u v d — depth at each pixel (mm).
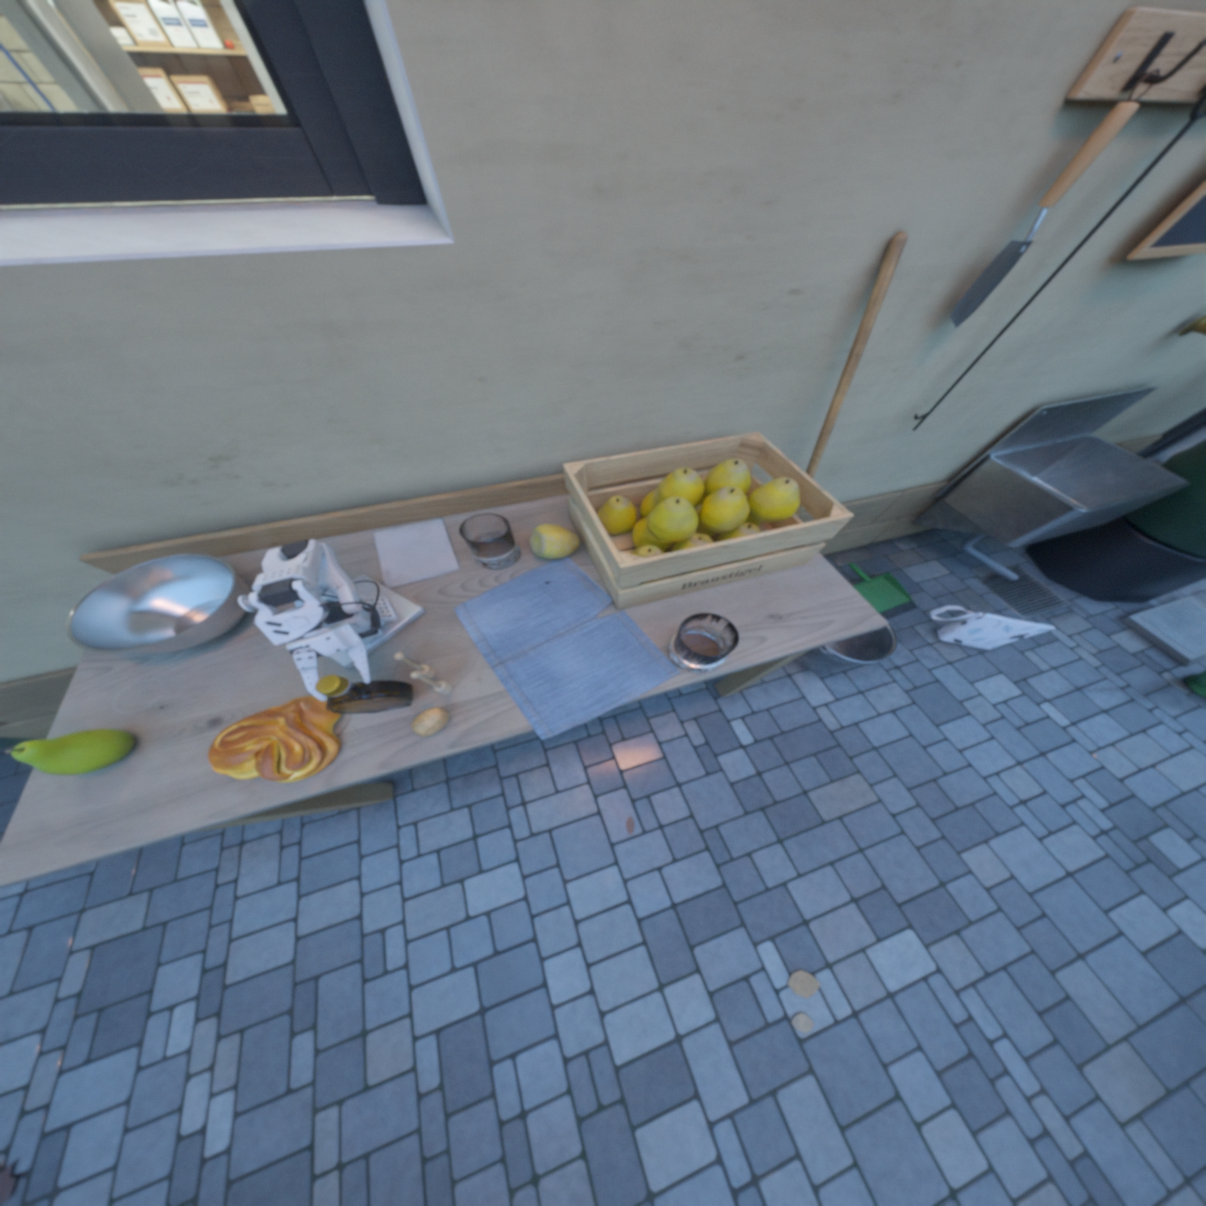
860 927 1016
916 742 1306
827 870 1088
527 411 685
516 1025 900
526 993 933
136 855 1077
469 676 602
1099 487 1438
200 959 956
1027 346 921
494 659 617
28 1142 789
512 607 678
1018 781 1239
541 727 554
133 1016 896
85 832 471
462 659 619
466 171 408
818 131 462
